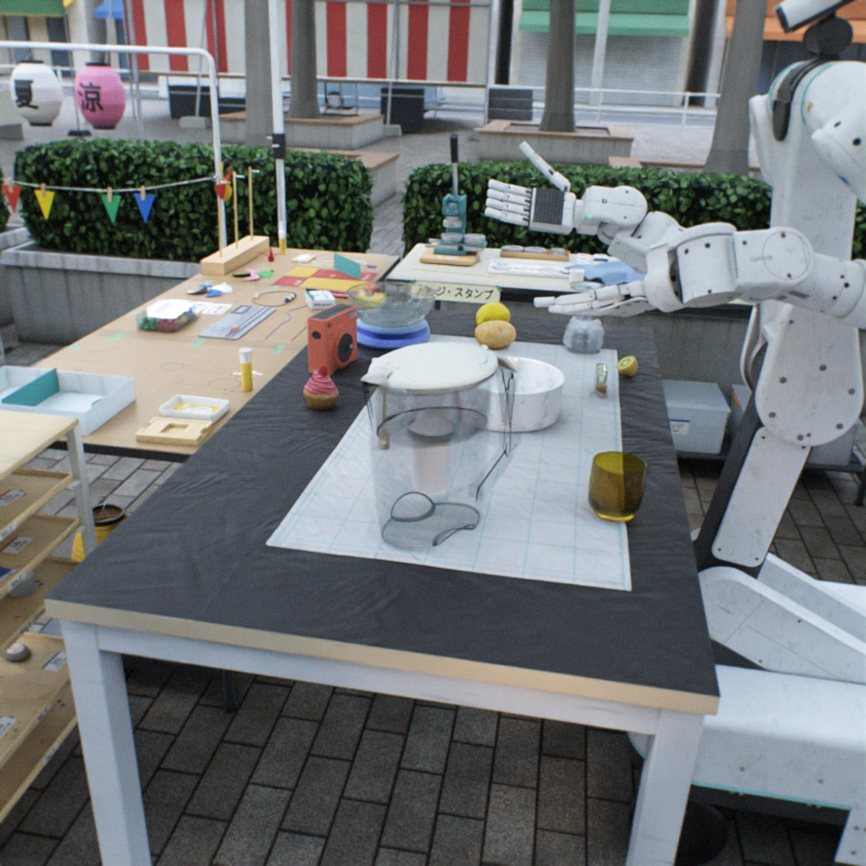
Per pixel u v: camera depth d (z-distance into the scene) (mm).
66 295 4169
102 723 1104
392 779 1796
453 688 976
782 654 1560
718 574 1535
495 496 1298
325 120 13263
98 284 4117
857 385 1331
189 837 1648
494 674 946
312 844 1643
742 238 1105
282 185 3483
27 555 1542
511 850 1645
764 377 1361
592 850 1652
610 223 1618
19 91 3375
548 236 3739
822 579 2556
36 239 4173
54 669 1699
